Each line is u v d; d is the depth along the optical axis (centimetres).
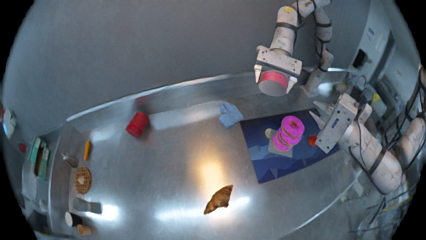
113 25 32.2
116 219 36.1
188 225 38.5
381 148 10.3
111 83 51.5
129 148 58.9
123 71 49.4
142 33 39.7
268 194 44.8
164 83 61.8
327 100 75.9
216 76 64.7
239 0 37.5
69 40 25.2
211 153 57.4
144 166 53.4
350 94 76.1
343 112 16.9
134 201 42.9
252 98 77.4
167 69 56.2
